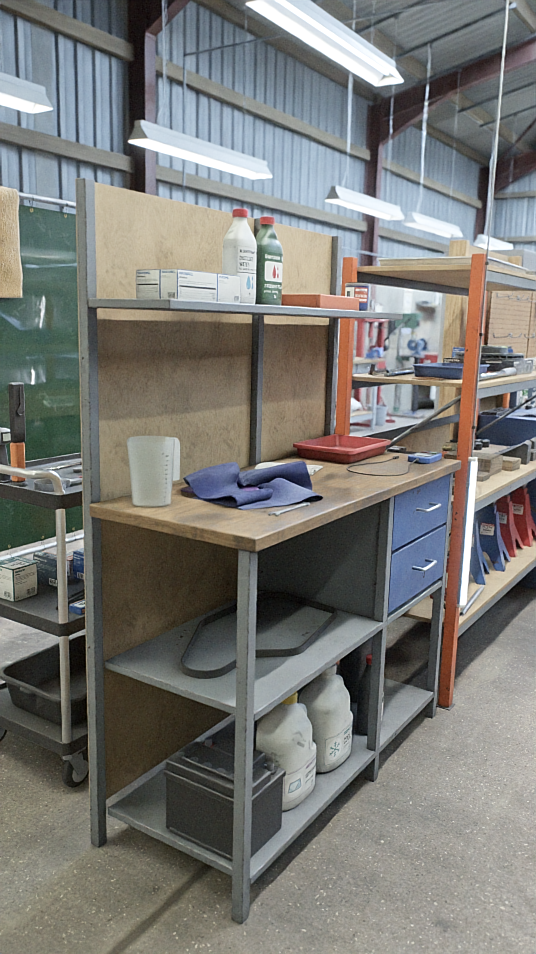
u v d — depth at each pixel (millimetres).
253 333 2261
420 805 2169
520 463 3381
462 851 1983
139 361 1882
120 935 1683
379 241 11353
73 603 2194
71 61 6335
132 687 2020
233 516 1691
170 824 1874
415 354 11945
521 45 9410
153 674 1816
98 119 6624
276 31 8519
